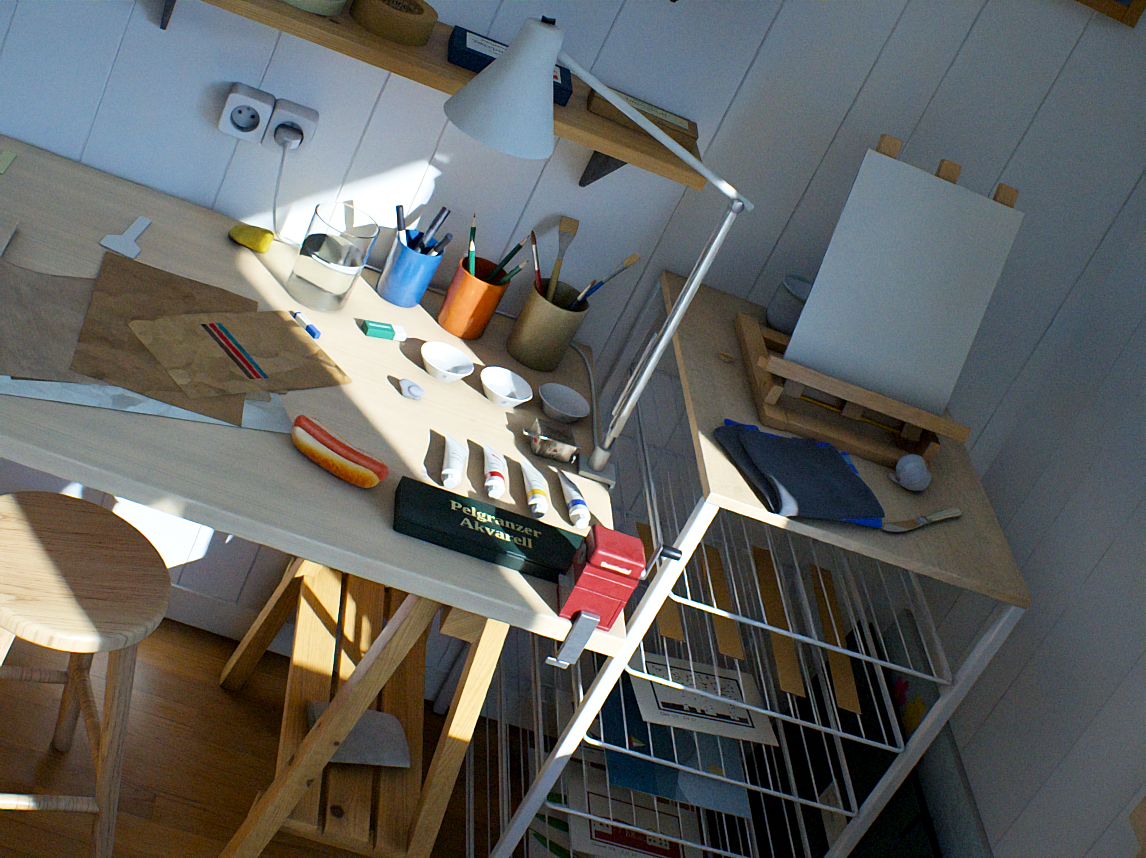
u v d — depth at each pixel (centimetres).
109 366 201.5
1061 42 241.3
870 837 248.6
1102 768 216.5
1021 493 262.1
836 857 231.9
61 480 269.4
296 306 233.1
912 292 227.2
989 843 234.5
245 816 251.2
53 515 216.3
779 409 225.3
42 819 233.9
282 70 239.2
